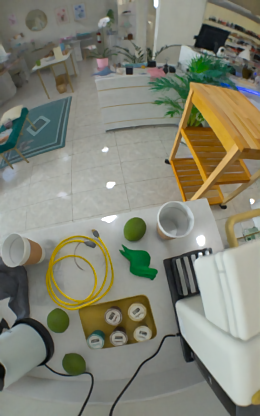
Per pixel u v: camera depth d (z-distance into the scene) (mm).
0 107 2372
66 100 2161
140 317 307
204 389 189
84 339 318
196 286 348
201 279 187
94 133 1783
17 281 334
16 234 304
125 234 375
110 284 367
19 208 1409
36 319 327
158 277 381
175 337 323
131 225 364
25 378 239
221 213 1416
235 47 1112
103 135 1766
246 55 939
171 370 281
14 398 154
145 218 436
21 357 192
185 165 1610
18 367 171
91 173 1553
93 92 2244
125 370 288
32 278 366
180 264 343
